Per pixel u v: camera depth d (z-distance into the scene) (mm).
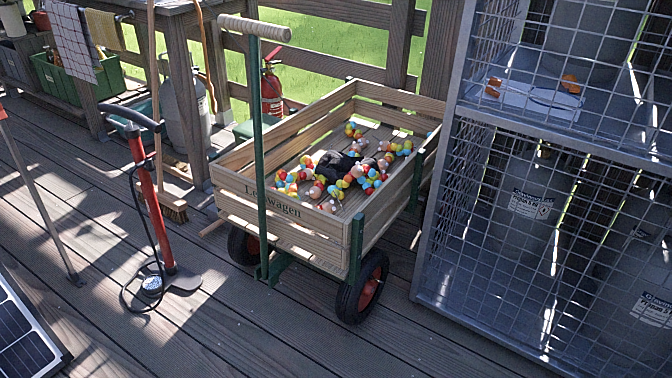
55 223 1744
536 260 1563
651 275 1045
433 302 1384
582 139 878
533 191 1376
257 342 1319
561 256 1583
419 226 1666
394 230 1769
